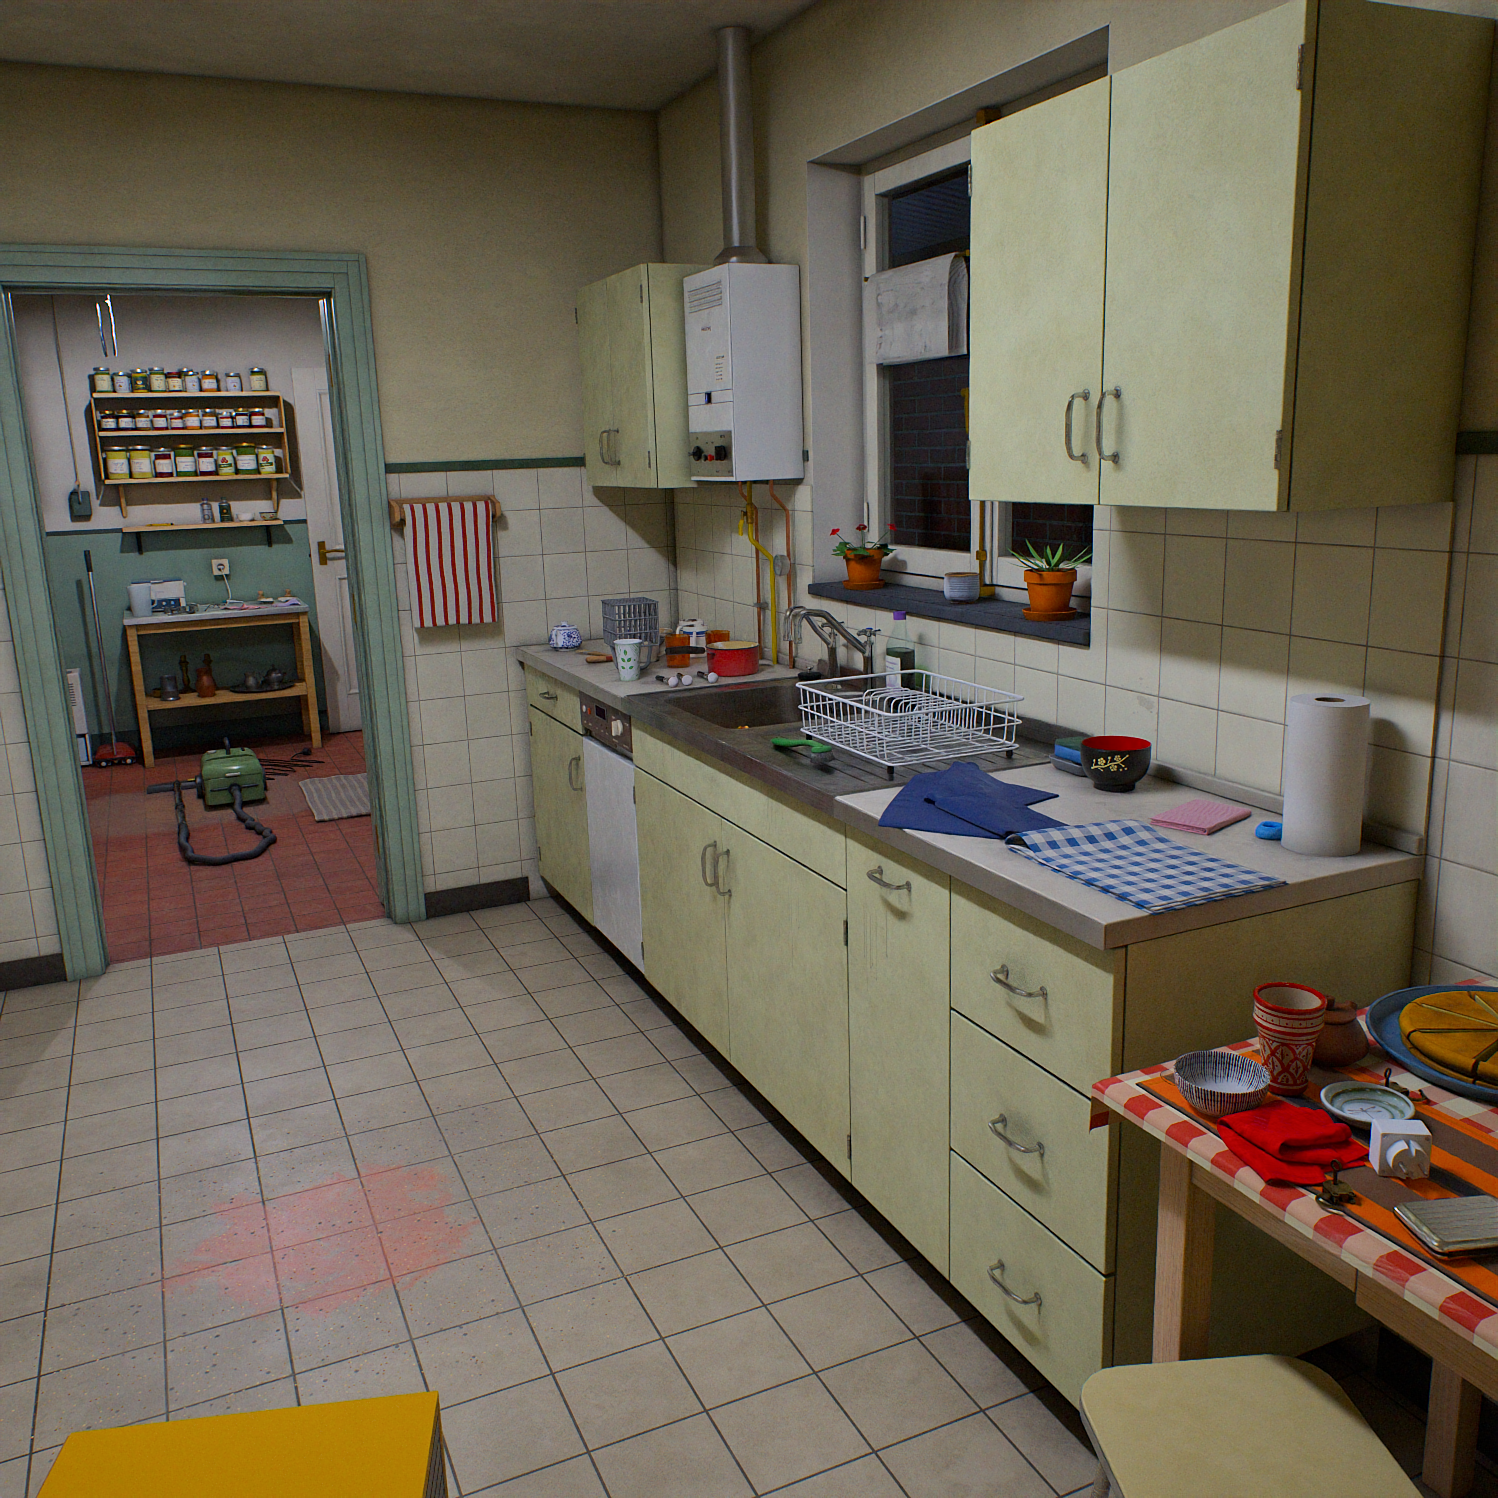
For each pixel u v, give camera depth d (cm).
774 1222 265.7
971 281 228.0
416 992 386.0
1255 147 169.1
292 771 667.4
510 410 427.3
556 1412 215.2
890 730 282.8
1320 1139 141.3
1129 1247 187.8
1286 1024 151.4
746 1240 260.0
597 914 398.8
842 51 320.0
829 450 361.2
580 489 441.9
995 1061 206.1
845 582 348.6
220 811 595.0
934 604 310.6
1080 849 202.4
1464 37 170.6
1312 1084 157.3
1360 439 176.6
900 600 322.1
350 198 395.7
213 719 741.2
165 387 684.1
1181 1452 141.5
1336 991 195.7
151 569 713.5
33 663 382.8
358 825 564.6
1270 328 170.3
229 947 427.0
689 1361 226.1
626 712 343.1
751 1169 285.4
